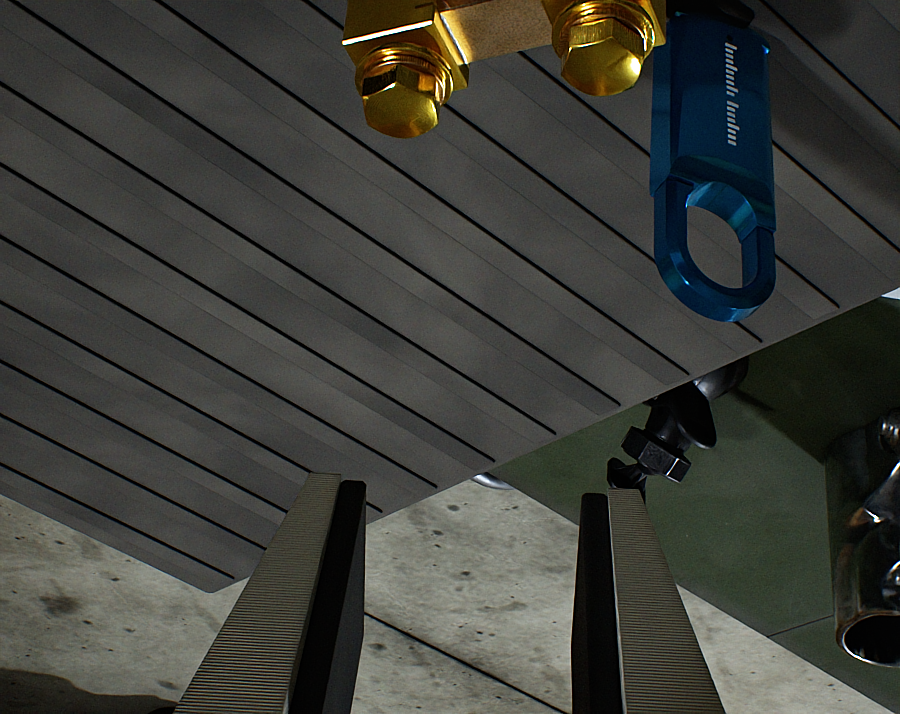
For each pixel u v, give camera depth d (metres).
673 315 0.461
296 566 0.125
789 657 2.167
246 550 0.580
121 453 0.537
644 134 0.406
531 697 2.313
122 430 0.524
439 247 0.444
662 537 0.830
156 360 0.494
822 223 0.427
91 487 0.555
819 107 0.395
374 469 0.533
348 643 0.130
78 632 2.239
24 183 0.432
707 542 0.831
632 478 0.700
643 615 0.120
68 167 0.428
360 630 0.141
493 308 0.464
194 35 0.387
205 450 0.532
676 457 0.684
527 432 0.510
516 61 0.387
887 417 0.717
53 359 0.497
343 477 0.540
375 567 2.045
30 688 2.393
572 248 0.441
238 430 0.522
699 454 0.768
